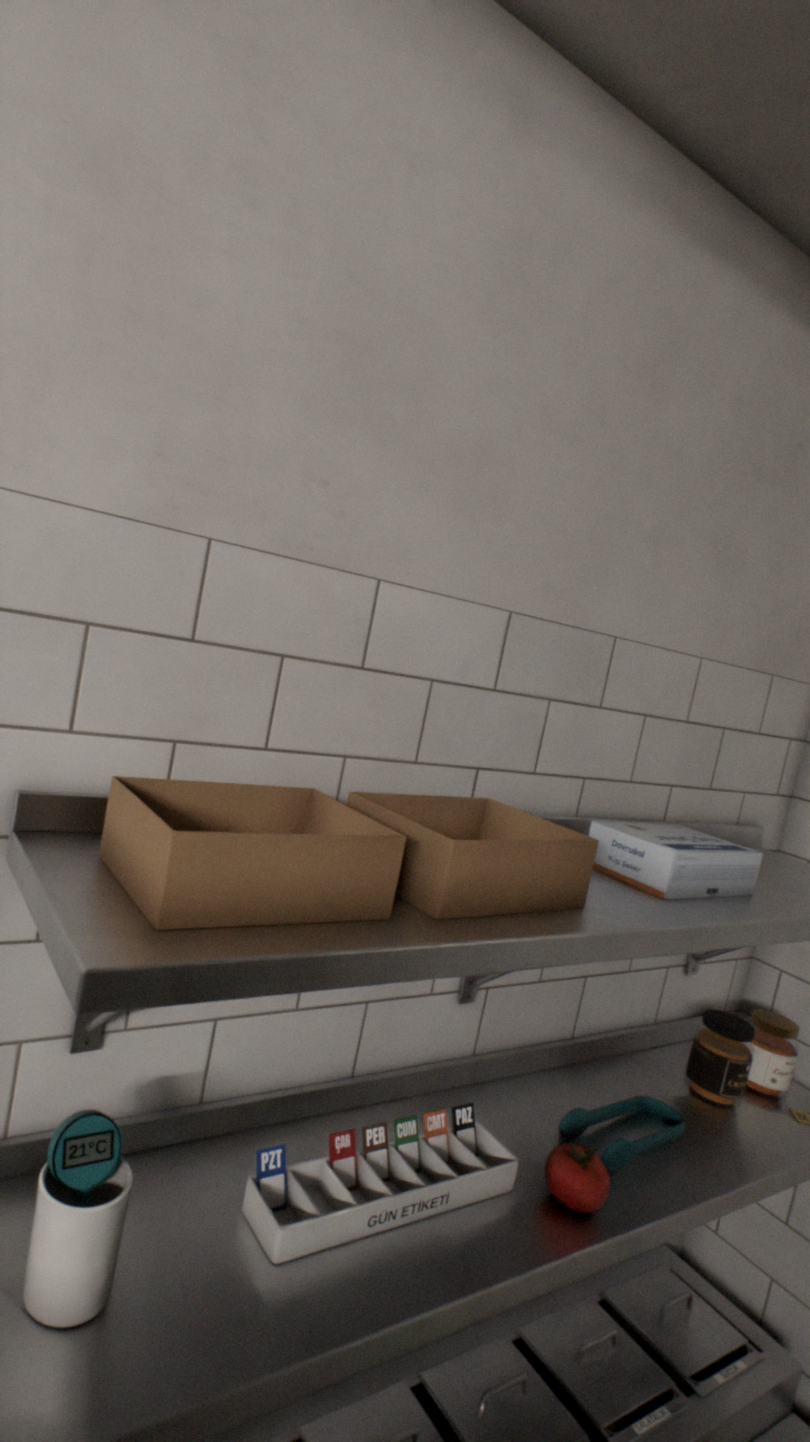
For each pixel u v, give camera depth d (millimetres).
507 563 913
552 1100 1017
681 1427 1011
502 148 811
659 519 1037
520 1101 1001
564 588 969
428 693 886
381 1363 1023
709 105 860
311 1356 594
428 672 881
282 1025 862
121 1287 623
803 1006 1283
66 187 611
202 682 742
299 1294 647
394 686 860
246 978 500
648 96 863
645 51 804
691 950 761
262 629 765
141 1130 777
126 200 635
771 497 1157
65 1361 555
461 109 779
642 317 957
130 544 685
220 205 674
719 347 1039
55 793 678
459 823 843
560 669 990
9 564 638
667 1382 1066
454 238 800
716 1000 1324
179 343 677
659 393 995
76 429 646
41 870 584
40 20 584
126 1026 764
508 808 836
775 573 1196
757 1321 1287
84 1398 532
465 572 884
